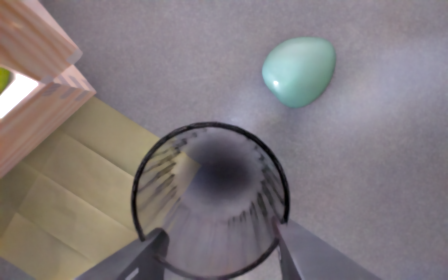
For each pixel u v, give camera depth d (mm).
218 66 256
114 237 261
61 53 177
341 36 253
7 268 264
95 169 260
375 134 255
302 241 133
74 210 261
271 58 236
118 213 260
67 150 259
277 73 231
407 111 254
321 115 255
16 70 161
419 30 252
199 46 255
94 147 259
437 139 254
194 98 257
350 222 257
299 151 256
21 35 144
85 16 256
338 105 255
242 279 260
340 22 253
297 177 257
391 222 257
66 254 262
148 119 258
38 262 263
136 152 258
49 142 260
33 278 263
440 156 254
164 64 256
